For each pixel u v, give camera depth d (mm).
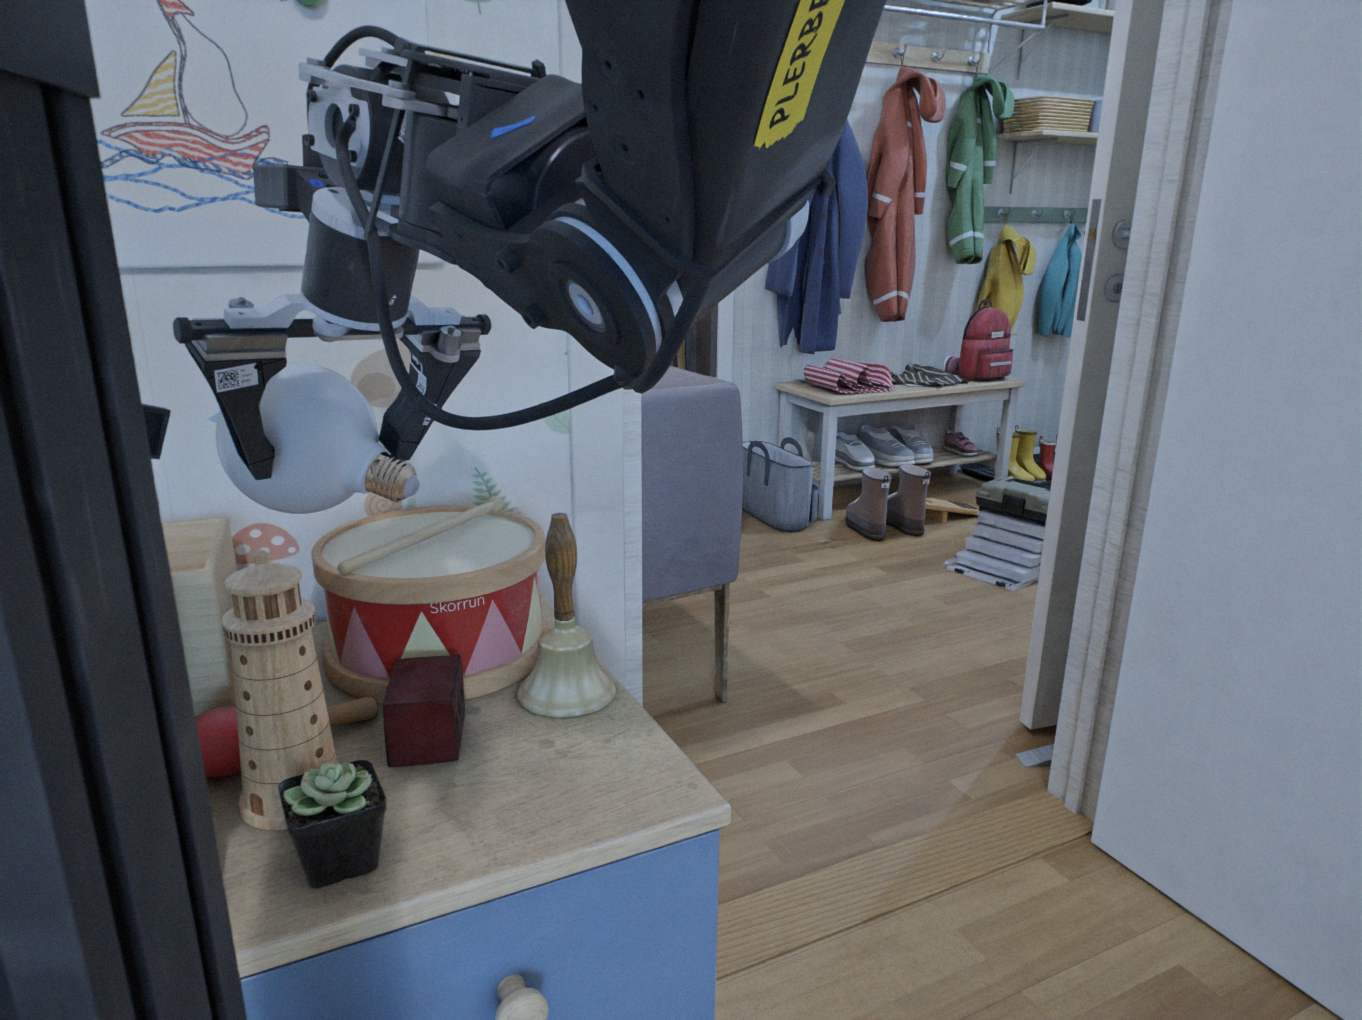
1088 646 1633
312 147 459
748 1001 1289
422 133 384
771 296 3379
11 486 128
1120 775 1538
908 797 1746
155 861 171
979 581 2786
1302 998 1300
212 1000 209
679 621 2495
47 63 140
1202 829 1413
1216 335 1294
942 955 1372
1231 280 1265
